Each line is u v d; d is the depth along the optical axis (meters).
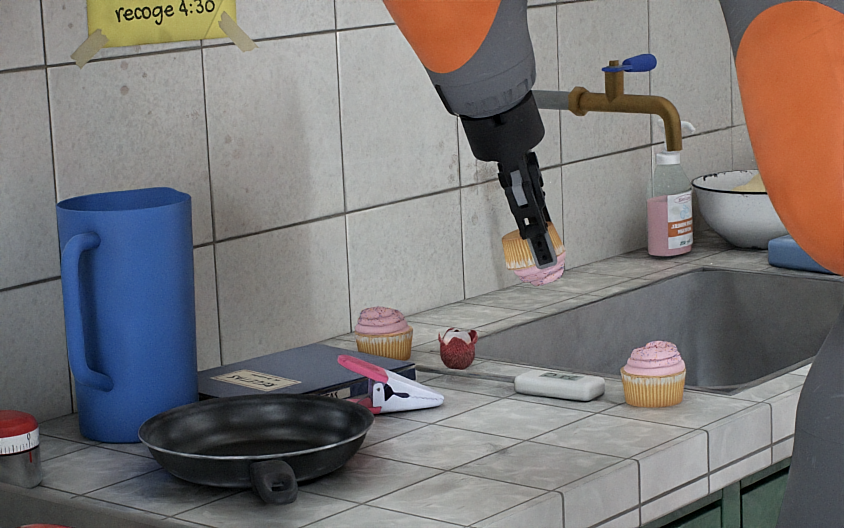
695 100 2.802
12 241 1.916
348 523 1.611
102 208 1.937
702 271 2.579
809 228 1.458
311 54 2.207
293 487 1.537
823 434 1.531
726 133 2.871
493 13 1.897
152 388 1.862
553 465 1.745
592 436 1.829
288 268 2.208
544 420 1.890
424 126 2.363
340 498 1.677
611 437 1.824
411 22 1.908
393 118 2.320
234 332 2.153
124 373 1.854
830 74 1.447
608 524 1.721
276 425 1.852
